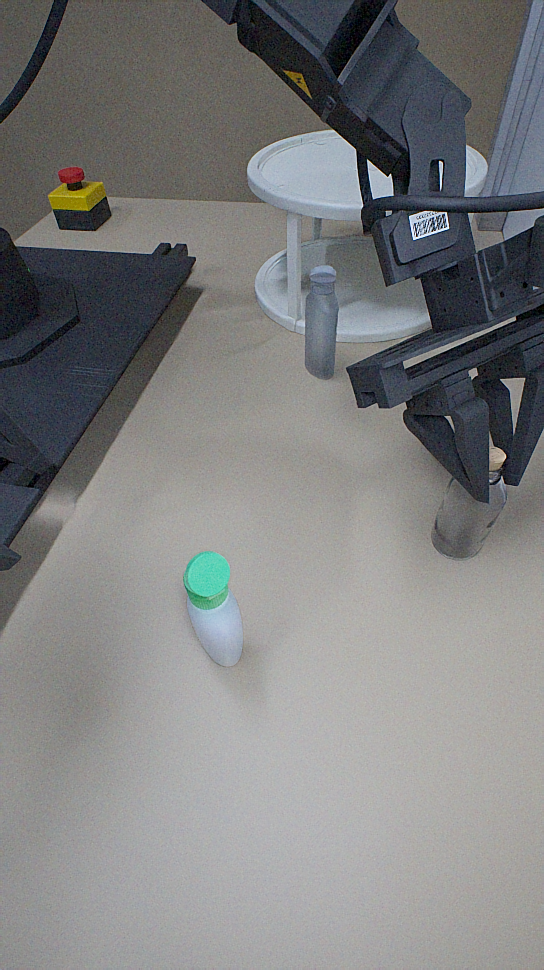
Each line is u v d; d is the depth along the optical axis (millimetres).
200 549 396
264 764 293
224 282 687
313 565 382
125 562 390
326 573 377
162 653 340
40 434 425
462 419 266
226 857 265
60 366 490
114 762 297
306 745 299
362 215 275
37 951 243
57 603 369
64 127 1437
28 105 1413
